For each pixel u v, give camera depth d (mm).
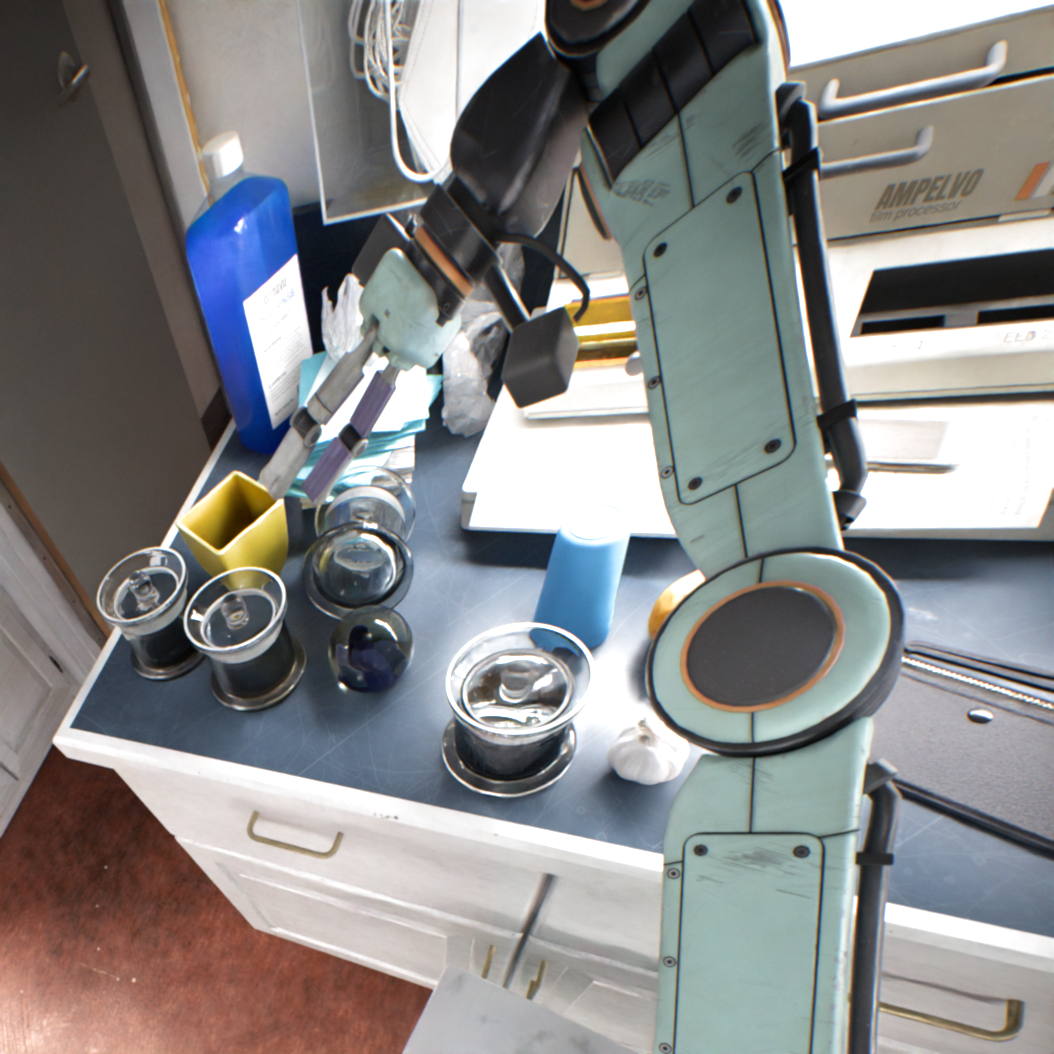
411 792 523
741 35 204
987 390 451
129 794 1743
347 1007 1316
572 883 540
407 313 292
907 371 458
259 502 627
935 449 441
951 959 384
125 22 1508
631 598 531
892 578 468
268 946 1428
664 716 228
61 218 1374
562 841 467
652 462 524
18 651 1701
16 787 1835
